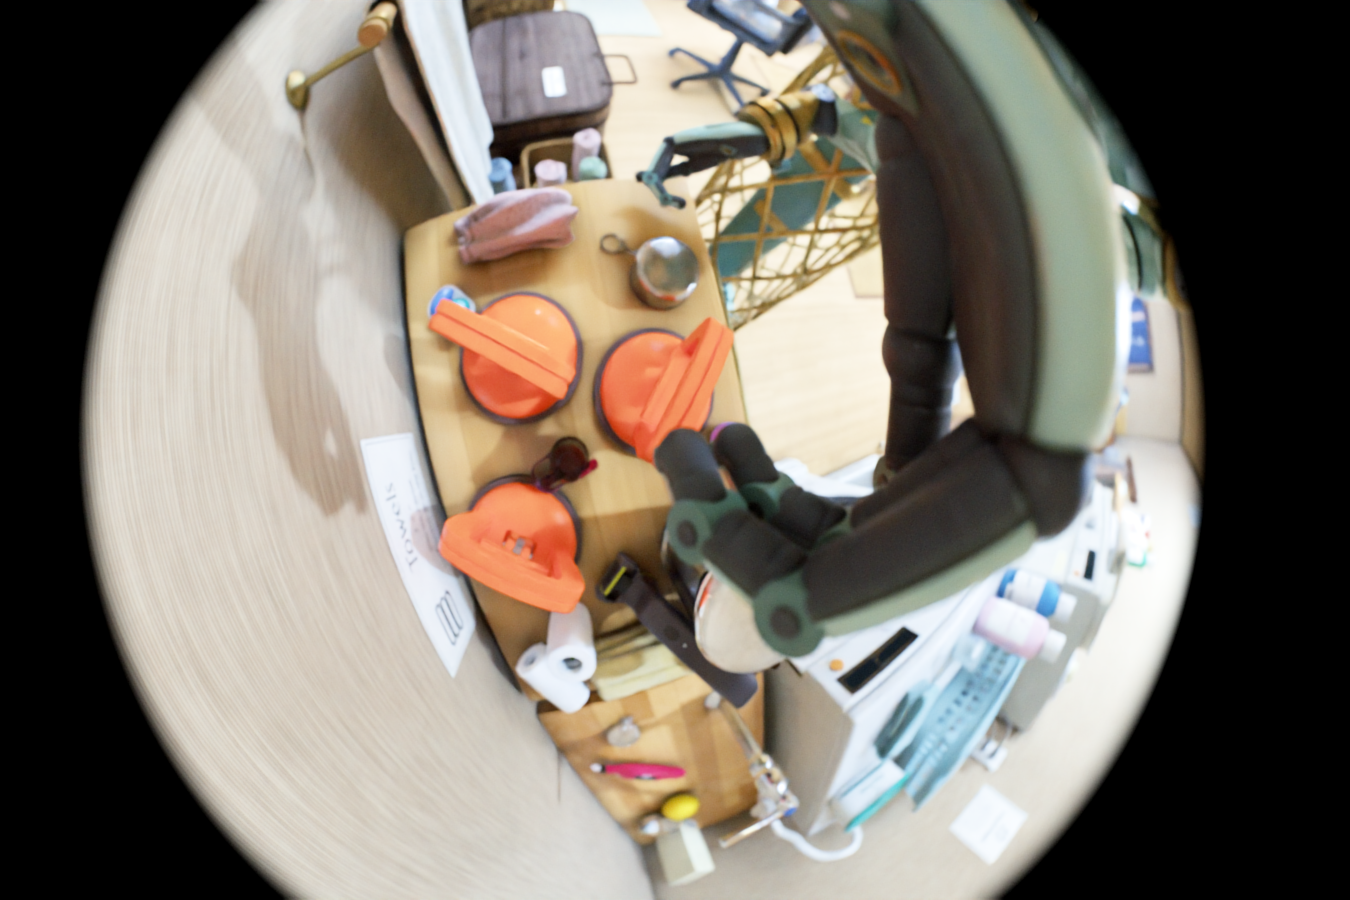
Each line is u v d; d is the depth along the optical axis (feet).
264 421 0.275
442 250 0.837
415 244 0.810
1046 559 0.994
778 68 3.832
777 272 2.323
